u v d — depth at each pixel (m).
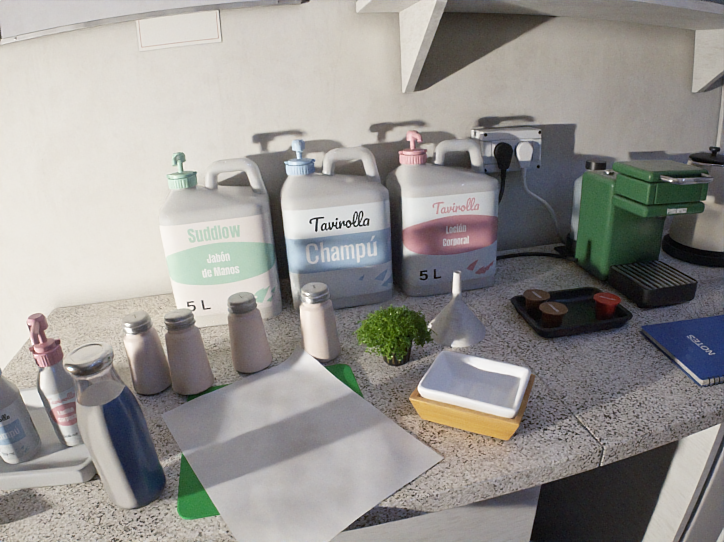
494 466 0.461
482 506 0.499
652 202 0.694
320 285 0.643
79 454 0.484
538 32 0.889
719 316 0.679
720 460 0.602
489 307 0.791
